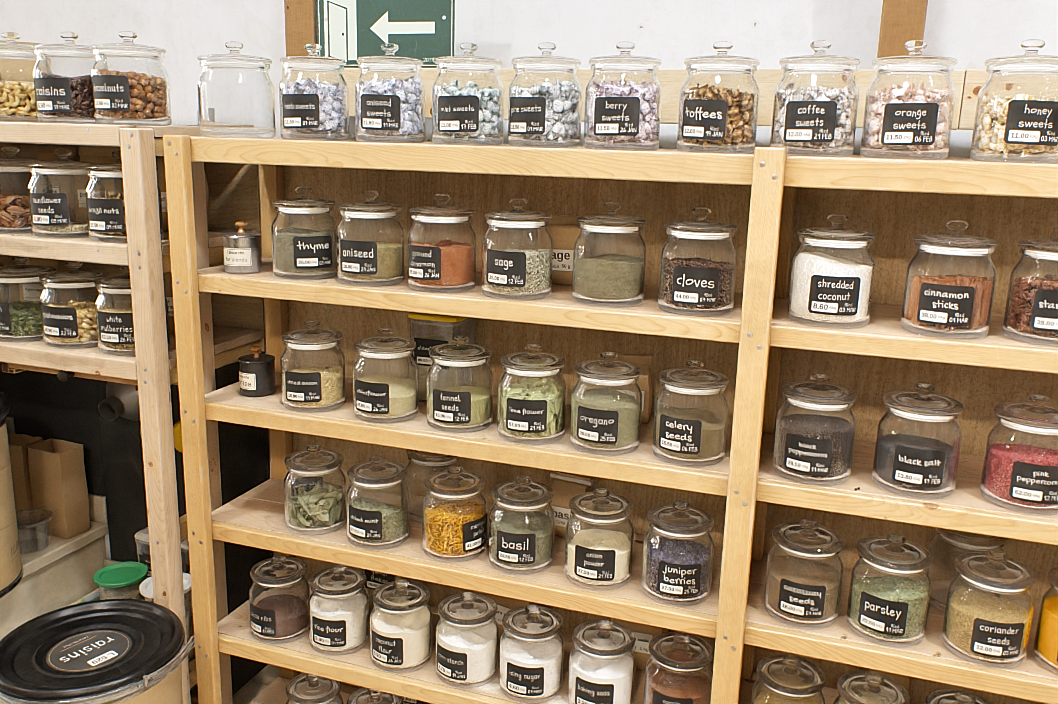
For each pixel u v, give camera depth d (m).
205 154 1.746
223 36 2.056
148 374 1.845
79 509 2.391
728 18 1.699
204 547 1.917
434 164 1.595
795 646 1.559
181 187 1.750
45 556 2.282
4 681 1.655
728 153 1.481
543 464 1.645
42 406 2.458
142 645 1.810
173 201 1.763
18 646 1.789
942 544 1.737
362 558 1.819
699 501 1.879
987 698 1.768
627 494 1.928
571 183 1.830
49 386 2.435
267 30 2.017
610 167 1.495
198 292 1.815
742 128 1.463
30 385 2.457
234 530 1.912
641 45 1.760
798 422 1.544
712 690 1.601
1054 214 1.563
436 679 1.860
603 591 1.690
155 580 1.954
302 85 1.677
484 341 1.964
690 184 1.753
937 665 1.486
